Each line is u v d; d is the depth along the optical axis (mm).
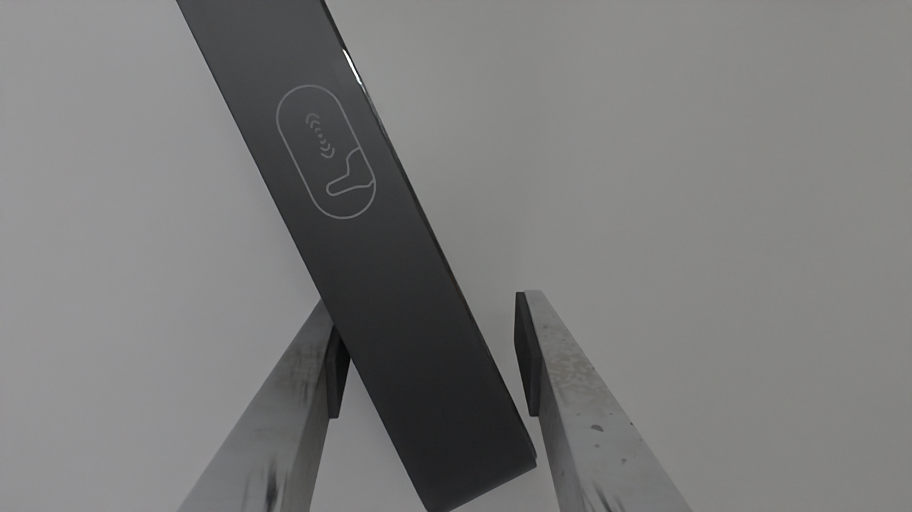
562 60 210
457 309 147
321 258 143
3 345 196
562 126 210
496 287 210
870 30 220
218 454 113
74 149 196
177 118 198
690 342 218
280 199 142
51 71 194
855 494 226
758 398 221
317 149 142
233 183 201
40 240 196
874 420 225
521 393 212
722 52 215
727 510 221
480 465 149
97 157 196
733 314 219
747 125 217
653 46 213
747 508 222
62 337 197
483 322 210
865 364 224
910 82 222
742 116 216
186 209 200
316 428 133
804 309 221
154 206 199
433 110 206
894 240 224
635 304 215
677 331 217
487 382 148
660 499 104
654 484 107
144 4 196
